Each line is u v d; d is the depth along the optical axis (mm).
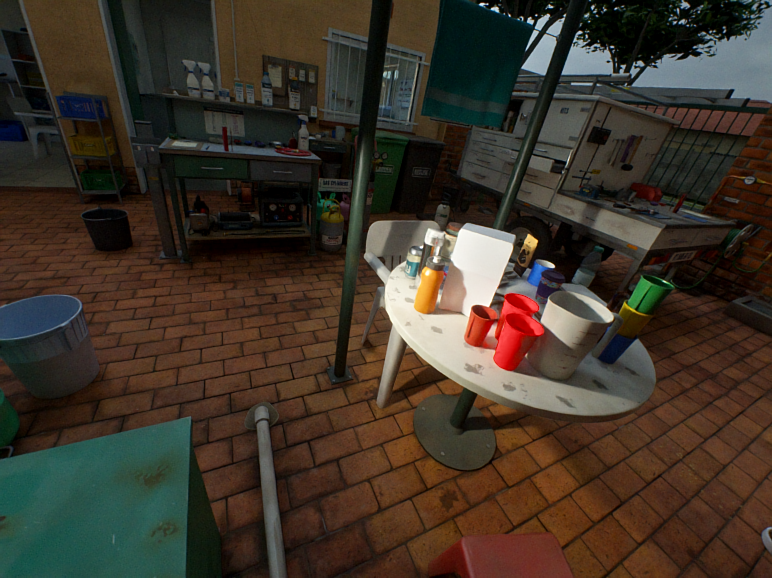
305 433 1328
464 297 960
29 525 495
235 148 2320
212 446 1221
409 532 1064
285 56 3517
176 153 2025
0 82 4551
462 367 779
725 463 1488
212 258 2530
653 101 2707
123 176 3480
